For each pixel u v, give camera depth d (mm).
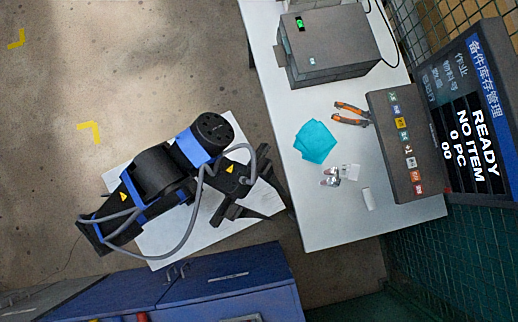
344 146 1062
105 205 533
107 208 533
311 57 911
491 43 525
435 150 891
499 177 584
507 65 521
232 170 483
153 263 993
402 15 1196
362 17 922
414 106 901
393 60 1087
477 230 1030
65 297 1409
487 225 971
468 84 613
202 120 476
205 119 480
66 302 1369
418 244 1393
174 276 1483
